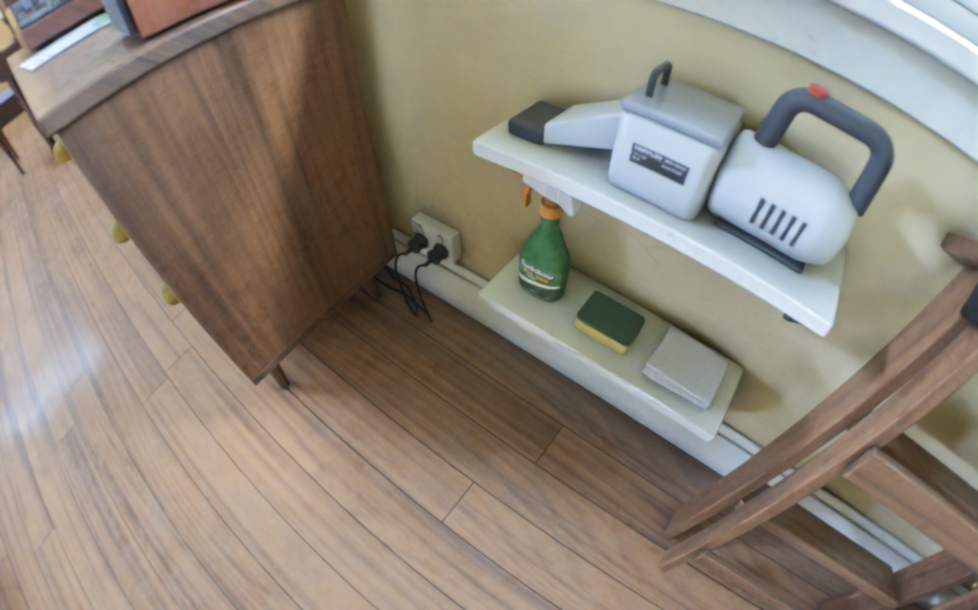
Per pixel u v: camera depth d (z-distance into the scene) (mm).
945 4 189
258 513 821
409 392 980
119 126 358
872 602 556
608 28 404
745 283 381
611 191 423
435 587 764
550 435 932
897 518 607
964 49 173
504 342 1053
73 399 935
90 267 1215
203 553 764
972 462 425
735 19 308
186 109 421
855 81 276
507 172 678
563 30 436
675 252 587
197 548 768
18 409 904
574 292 718
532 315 692
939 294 315
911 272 363
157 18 334
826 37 266
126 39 382
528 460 902
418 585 765
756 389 664
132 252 1243
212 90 435
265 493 845
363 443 914
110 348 1029
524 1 431
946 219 298
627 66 428
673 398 619
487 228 819
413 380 996
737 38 330
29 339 1044
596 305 665
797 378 587
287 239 697
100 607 665
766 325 565
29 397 929
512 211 741
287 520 818
